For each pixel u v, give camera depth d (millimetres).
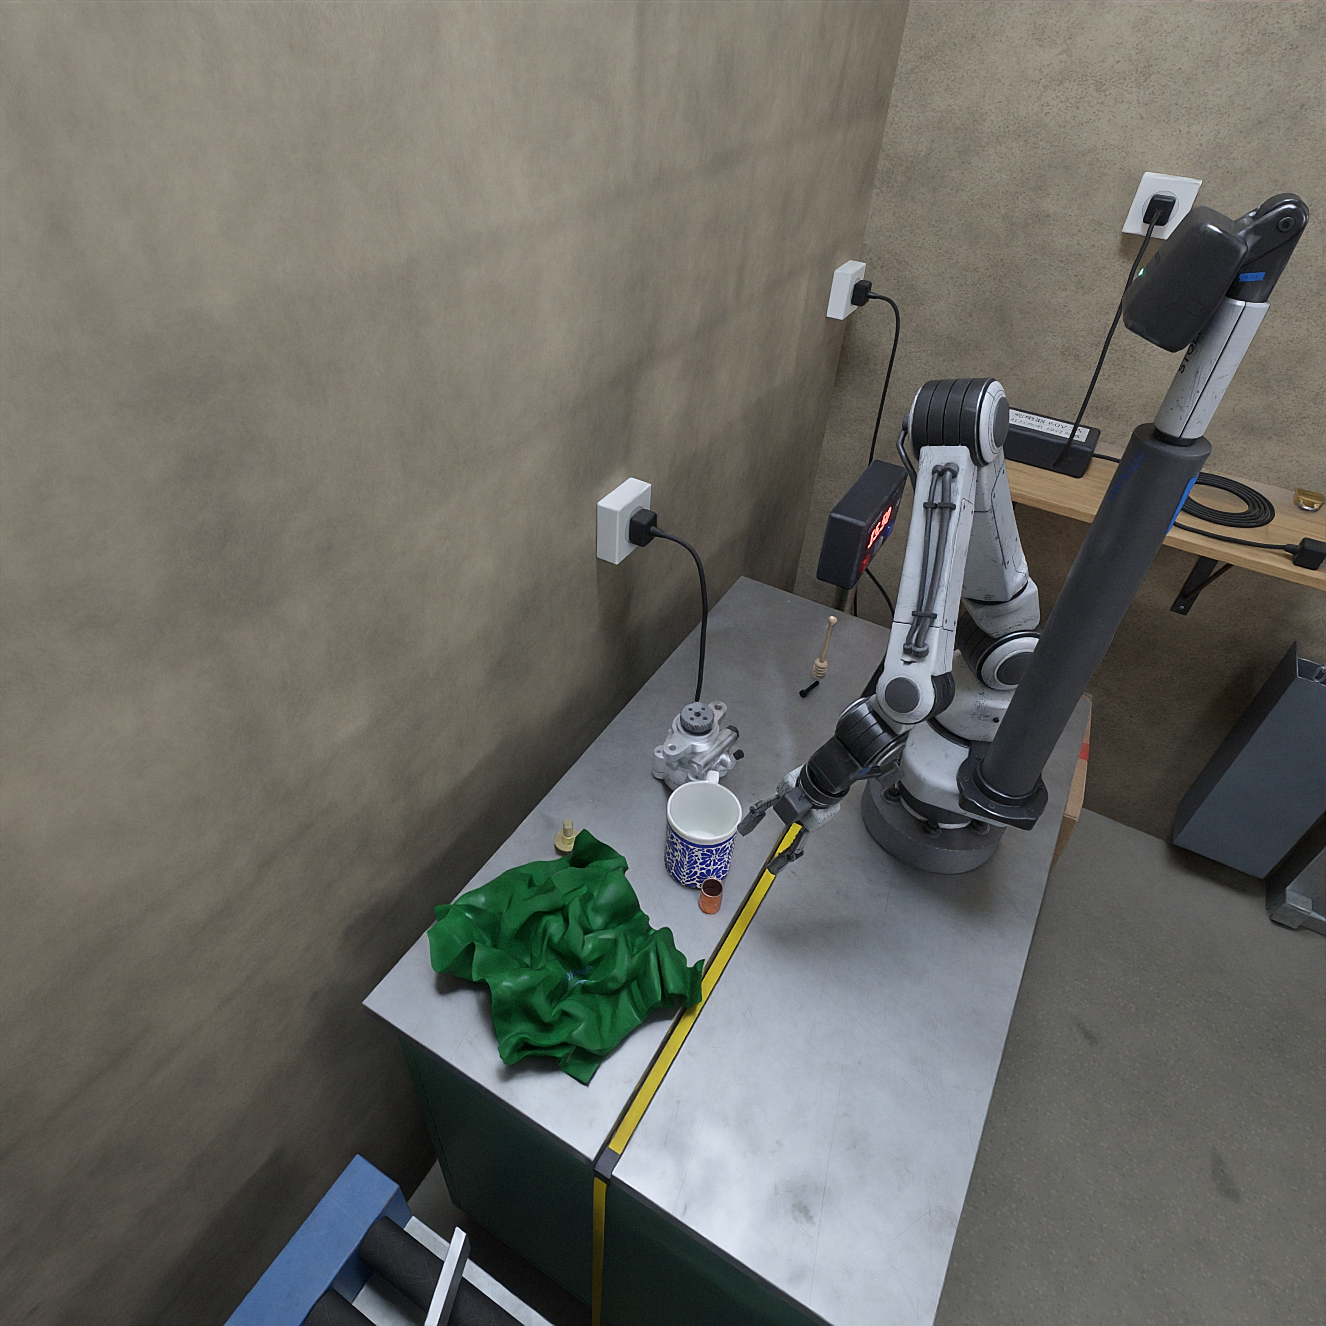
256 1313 771
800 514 1954
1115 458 1470
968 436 641
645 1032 840
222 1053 814
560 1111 781
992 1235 1378
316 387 624
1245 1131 1520
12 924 567
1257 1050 1636
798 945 921
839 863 1006
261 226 540
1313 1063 1621
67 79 422
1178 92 1276
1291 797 1665
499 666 1006
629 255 927
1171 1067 1602
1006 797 829
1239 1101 1560
